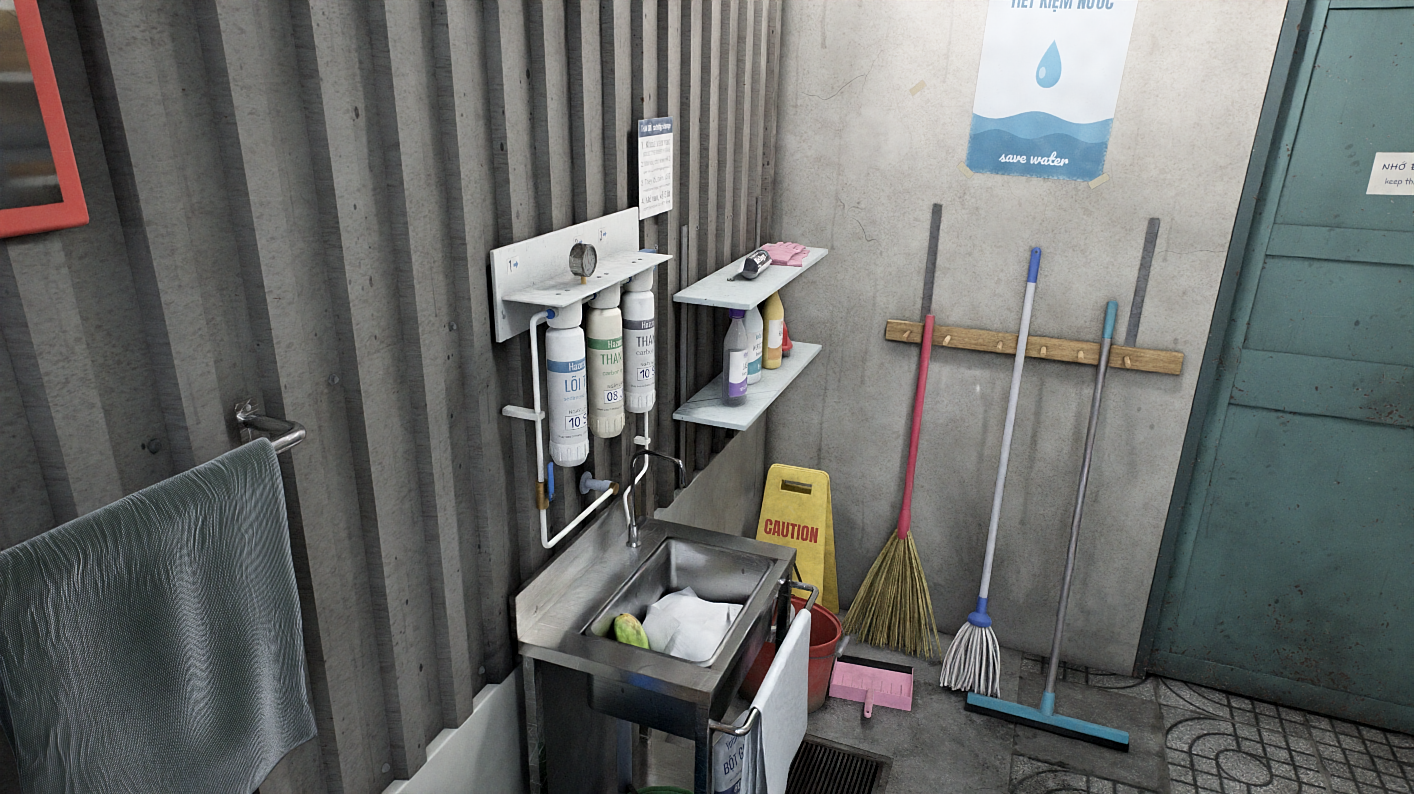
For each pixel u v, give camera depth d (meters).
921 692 2.768
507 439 1.576
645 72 1.818
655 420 2.190
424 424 1.328
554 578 1.725
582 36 1.573
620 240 1.797
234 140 0.960
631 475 1.889
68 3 0.806
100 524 0.778
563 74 1.574
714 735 2.573
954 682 2.747
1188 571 2.724
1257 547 2.630
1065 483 2.736
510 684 1.672
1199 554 2.696
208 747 0.910
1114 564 2.763
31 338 0.796
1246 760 2.537
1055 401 2.667
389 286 1.238
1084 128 2.405
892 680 2.812
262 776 0.989
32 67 0.753
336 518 1.209
